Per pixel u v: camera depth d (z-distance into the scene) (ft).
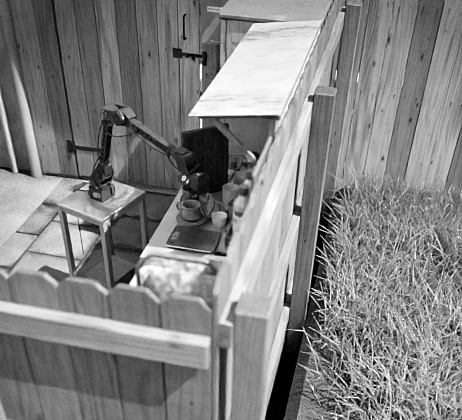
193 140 9.675
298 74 8.238
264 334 5.218
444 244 12.964
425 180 14.446
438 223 12.656
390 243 11.937
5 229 14.601
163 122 14.871
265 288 8.133
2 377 6.319
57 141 15.809
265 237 6.292
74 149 15.828
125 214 15.288
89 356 5.838
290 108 7.663
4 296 5.560
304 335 11.054
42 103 15.214
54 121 15.464
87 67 14.389
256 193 6.055
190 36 13.462
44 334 5.586
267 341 5.293
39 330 5.566
